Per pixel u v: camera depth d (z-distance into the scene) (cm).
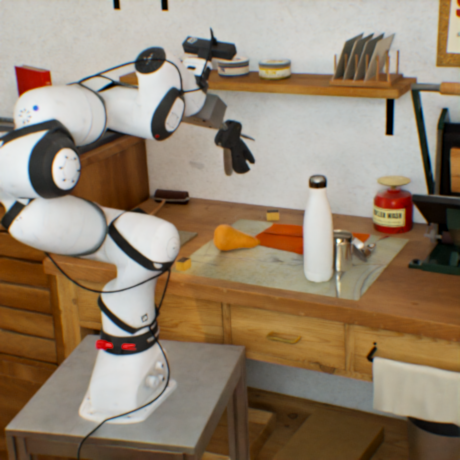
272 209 271.2
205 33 265.2
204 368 201.6
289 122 262.7
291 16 251.9
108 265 235.3
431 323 197.4
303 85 239.5
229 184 278.6
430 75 240.5
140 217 179.8
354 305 206.2
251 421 276.8
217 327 226.0
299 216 264.2
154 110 184.3
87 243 168.5
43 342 263.5
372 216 261.0
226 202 279.3
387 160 253.4
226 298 219.2
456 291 211.1
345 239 220.5
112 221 179.1
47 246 162.8
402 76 239.7
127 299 183.6
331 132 258.0
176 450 174.8
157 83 184.0
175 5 266.5
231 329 224.9
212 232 254.9
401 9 238.2
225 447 264.7
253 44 259.6
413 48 240.1
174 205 278.7
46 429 181.9
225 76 253.1
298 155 264.9
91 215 168.2
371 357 209.3
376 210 248.1
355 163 257.9
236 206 275.3
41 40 291.6
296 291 214.7
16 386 273.9
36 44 292.9
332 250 216.9
